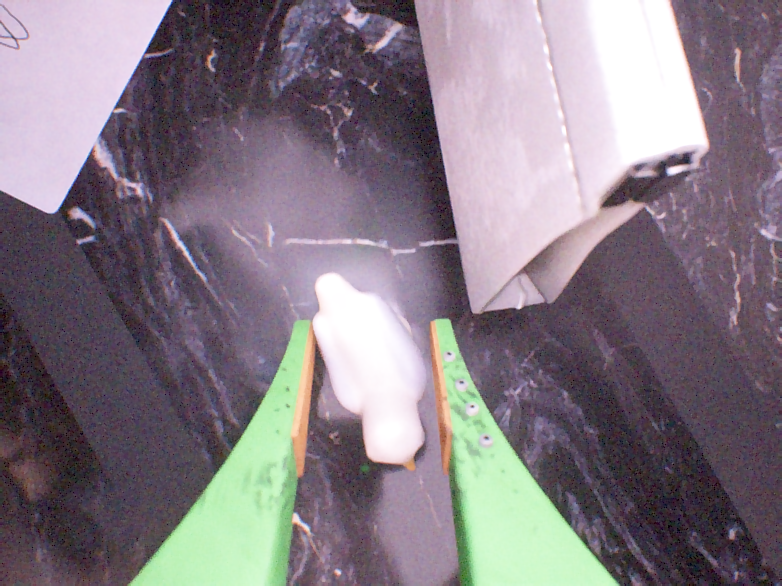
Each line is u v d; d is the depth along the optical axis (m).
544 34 0.093
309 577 0.240
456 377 0.131
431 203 0.254
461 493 0.105
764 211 0.266
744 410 0.259
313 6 0.256
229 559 0.092
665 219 0.262
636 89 0.071
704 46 0.269
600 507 0.251
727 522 0.255
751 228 0.265
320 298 0.139
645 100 0.070
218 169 0.248
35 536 0.233
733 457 0.257
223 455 0.241
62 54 0.245
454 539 0.246
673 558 0.252
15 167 0.241
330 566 0.241
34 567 0.232
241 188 0.249
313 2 0.256
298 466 0.122
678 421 0.256
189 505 0.238
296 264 0.248
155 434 0.239
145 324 0.242
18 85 0.243
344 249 0.250
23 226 0.240
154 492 0.237
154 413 0.239
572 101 0.085
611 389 0.255
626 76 0.071
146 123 0.247
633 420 0.255
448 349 0.140
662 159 0.073
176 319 0.243
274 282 0.247
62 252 0.241
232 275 0.246
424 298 0.251
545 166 0.100
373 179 0.253
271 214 0.249
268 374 0.244
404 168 0.255
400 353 0.140
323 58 0.255
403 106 0.256
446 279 0.253
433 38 0.159
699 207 0.264
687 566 0.252
